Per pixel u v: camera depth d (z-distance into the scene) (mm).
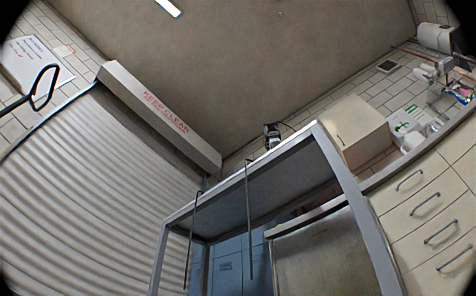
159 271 699
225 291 1049
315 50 2037
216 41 1999
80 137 1239
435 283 293
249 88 2430
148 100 1906
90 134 1350
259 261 1060
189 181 2265
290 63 2183
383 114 1510
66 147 1078
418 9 1173
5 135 613
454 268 264
